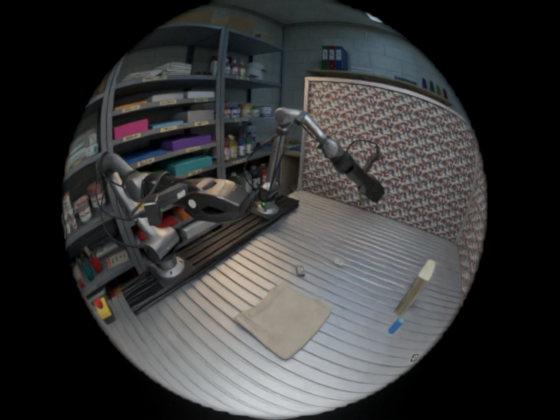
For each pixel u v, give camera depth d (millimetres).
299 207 1116
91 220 714
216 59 1358
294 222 973
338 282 629
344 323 478
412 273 633
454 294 453
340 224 969
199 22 751
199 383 281
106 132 653
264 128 2397
